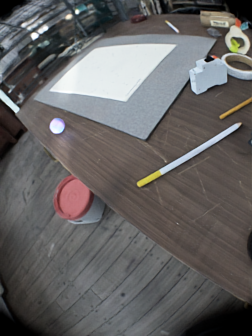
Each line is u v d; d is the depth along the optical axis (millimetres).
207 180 217
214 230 183
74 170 318
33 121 498
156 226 216
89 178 295
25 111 581
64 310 949
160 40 450
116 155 296
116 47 531
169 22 545
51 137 403
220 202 196
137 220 230
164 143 271
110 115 343
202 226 192
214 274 155
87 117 371
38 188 1671
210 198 204
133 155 283
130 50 474
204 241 182
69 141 365
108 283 982
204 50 348
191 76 267
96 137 337
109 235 1159
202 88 281
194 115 273
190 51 364
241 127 227
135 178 262
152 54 412
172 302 775
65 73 582
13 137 2304
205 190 212
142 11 2311
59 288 1066
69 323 873
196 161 236
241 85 262
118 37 596
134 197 248
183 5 1982
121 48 509
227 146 225
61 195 1183
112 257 1071
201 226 192
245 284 129
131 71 400
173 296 796
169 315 730
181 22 512
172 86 319
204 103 277
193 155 236
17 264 1319
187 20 511
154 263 953
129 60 437
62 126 378
